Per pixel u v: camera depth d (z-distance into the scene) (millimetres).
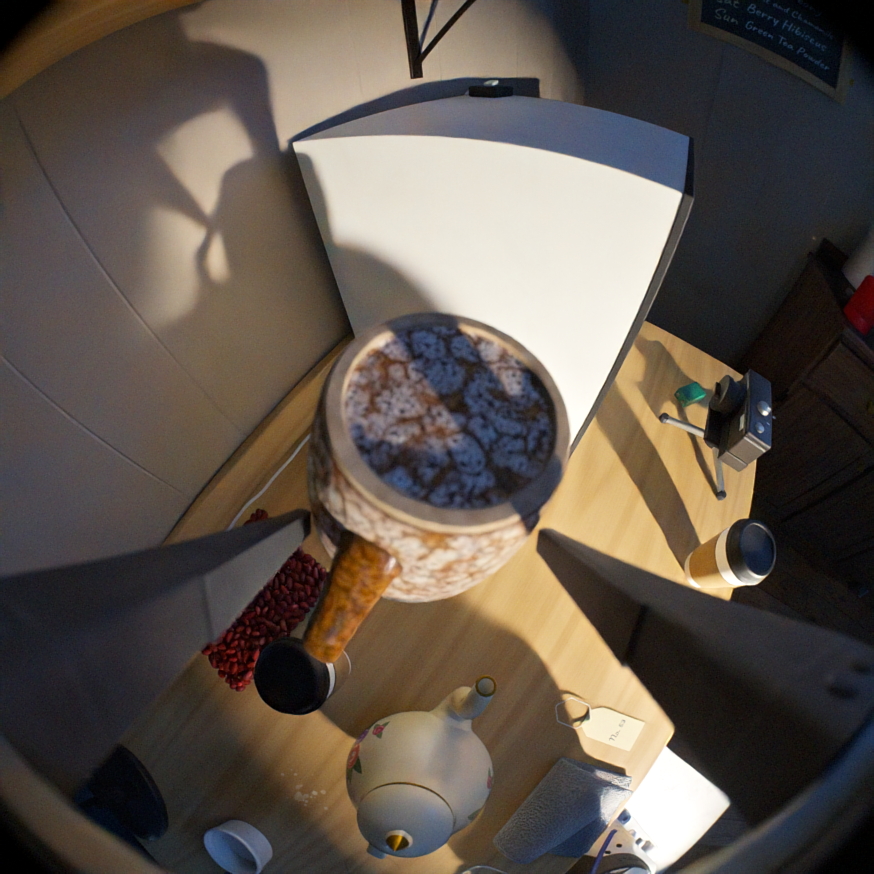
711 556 255
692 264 846
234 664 277
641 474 374
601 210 145
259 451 383
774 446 695
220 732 254
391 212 229
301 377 413
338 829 199
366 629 318
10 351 113
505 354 93
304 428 438
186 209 190
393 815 127
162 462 284
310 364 415
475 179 172
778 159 392
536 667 285
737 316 851
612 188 131
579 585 68
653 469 375
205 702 272
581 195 144
